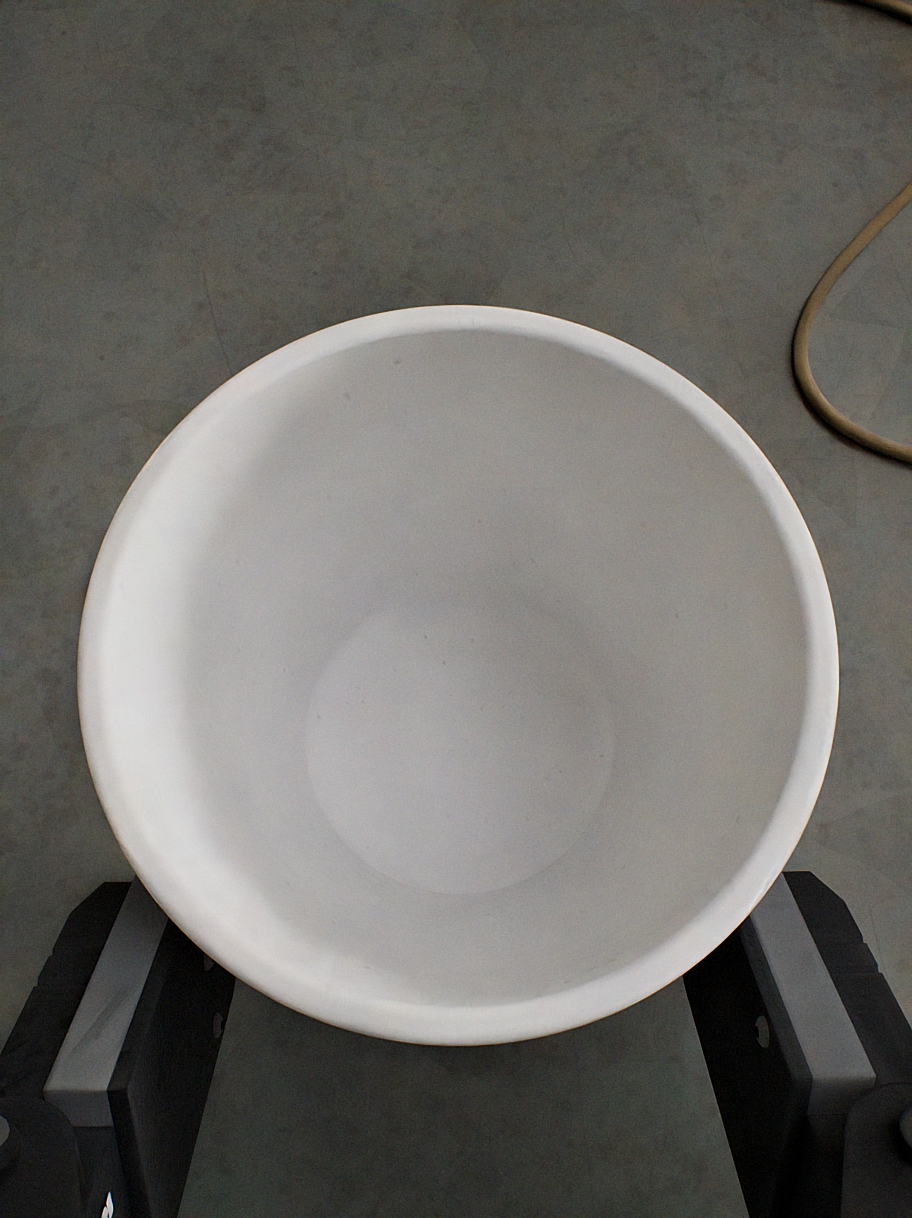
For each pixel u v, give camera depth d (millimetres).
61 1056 84
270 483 114
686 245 179
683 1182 136
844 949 100
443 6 195
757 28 194
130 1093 82
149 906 101
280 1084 140
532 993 88
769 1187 88
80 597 161
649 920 95
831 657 95
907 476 166
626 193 182
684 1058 141
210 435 102
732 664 110
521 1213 135
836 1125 82
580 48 192
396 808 146
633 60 191
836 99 189
